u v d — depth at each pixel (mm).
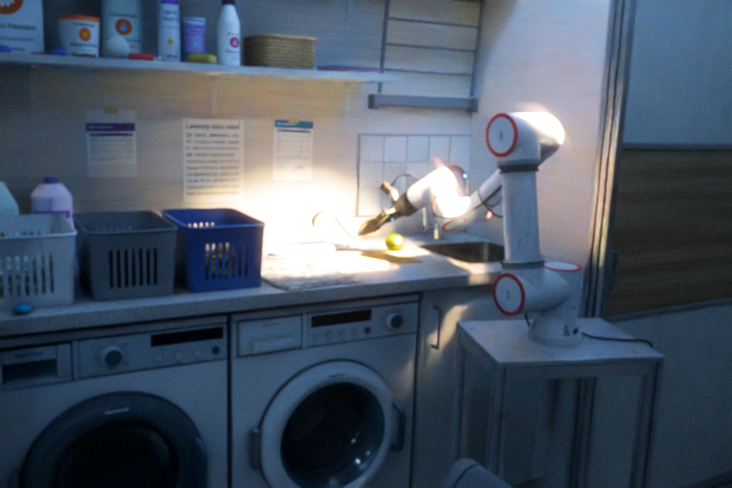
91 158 2231
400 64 2686
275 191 2543
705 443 2684
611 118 2186
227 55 2174
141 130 2289
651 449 1962
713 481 2746
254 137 2470
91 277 1773
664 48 2204
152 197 2344
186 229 1856
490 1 2735
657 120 2247
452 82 2810
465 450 2393
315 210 2631
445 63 2779
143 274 1809
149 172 2325
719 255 2518
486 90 2789
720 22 2301
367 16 2587
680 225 2390
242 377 1963
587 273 2313
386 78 2367
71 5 2129
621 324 2342
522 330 2093
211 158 2408
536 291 1875
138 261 1794
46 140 2164
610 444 2427
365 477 2166
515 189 1874
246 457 2014
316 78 2319
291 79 2491
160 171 2341
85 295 1829
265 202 2533
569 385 2478
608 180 2207
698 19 2251
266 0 2403
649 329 2413
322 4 2498
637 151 2231
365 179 2697
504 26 2671
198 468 1901
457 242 2729
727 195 2478
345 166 2656
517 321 2181
